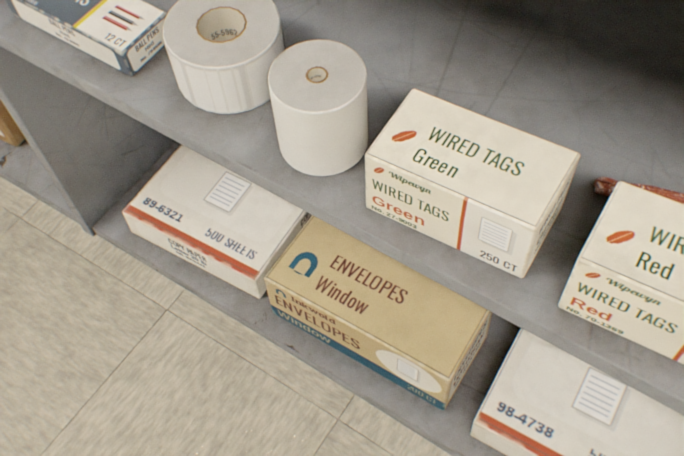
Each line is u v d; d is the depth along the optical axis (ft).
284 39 2.378
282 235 3.282
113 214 3.585
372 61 2.310
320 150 1.996
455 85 2.242
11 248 3.985
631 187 1.748
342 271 3.006
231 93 2.156
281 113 1.935
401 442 3.350
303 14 2.431
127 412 3.488
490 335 3.167
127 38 2.273
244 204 3.378
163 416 3.468
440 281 1.956
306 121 1.903
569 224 1.973
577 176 2.050
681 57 2.249
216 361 3.593
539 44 2.309
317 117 1.886
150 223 3.350
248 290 3.296
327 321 2.979
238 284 3.305
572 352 1.838
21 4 2.389
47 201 3.659
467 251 1.928
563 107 2.177
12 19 2.478
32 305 3.803
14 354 3.670
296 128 1.942
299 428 3.405
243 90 2.158
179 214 3.367
